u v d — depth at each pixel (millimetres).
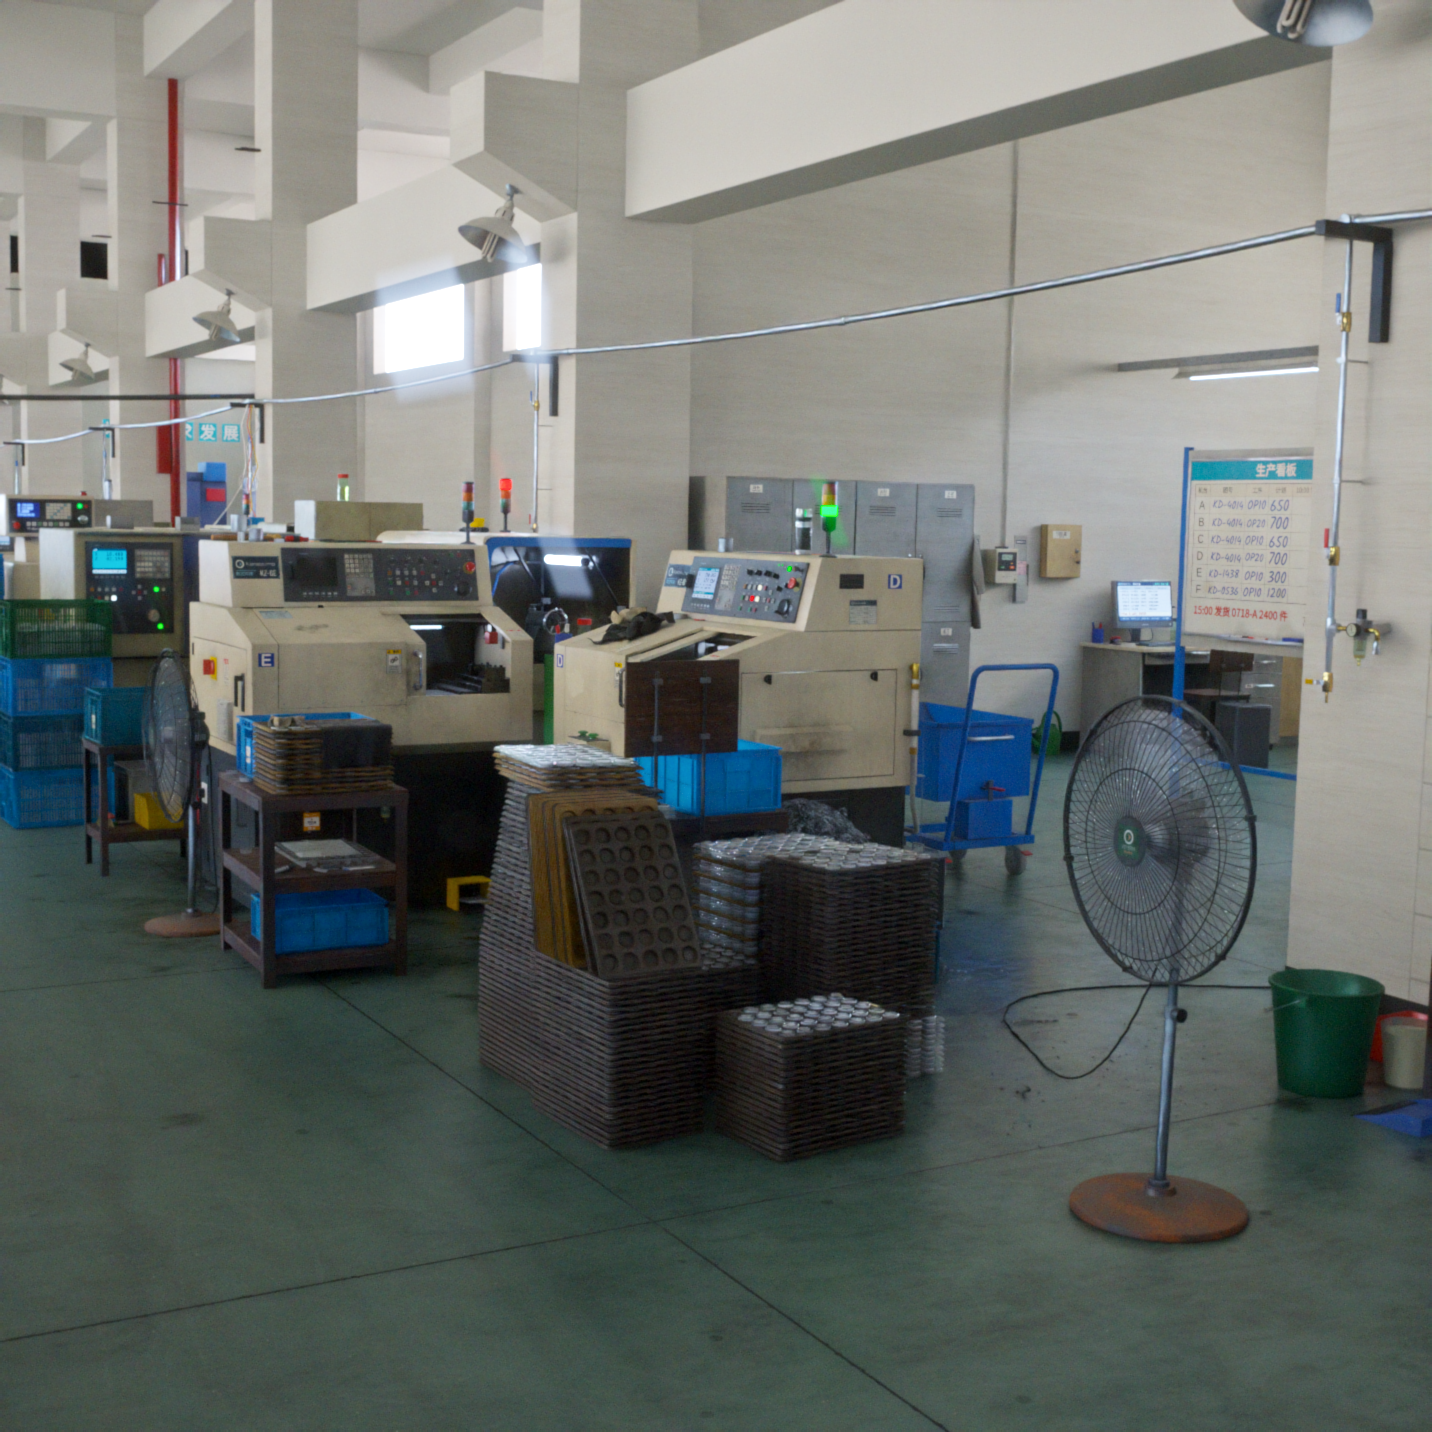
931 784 8040
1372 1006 5078
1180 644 10040
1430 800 5584
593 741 6694
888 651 6523
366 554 7454
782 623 6467
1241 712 12057
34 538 11612
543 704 8889
